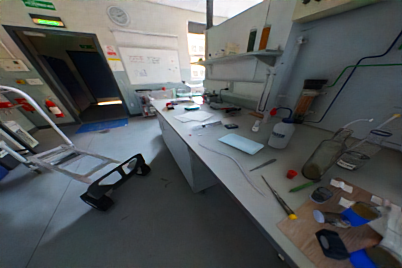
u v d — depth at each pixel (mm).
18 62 1942
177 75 3170
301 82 576
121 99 2915
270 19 780
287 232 256
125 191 1185
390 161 456
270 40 820
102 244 817
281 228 263
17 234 873
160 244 814
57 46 3530
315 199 311
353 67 432
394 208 296
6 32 1806
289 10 687
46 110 2442
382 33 366
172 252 777
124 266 722
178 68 3091
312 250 230
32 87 2200
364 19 384
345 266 210
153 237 849
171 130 1041
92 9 2037
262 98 904
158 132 2370
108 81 4508
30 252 784
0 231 891
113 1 2089
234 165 445
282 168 428
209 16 1267
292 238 247
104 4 2064
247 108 1155
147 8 2309
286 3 689
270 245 803
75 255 769
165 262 736
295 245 237
